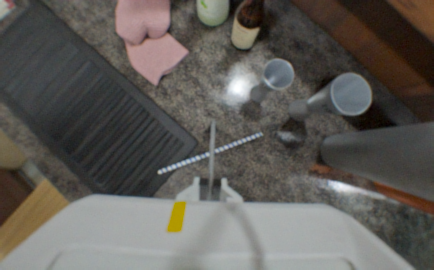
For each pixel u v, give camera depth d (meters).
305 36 0.265
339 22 0.241
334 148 0.219
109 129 0.245
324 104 0.172
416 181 0.122
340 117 0.258
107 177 0.242
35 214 0.265
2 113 0.249
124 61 0.257
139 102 0.245
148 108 0.245
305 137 0.255
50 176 0.245
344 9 0.222
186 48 0.260
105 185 0.237
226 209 0.094
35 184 1.126
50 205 0.266
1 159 0.960
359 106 0.163
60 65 0.248
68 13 0.261
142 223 0.079
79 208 0.086
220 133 0.253
